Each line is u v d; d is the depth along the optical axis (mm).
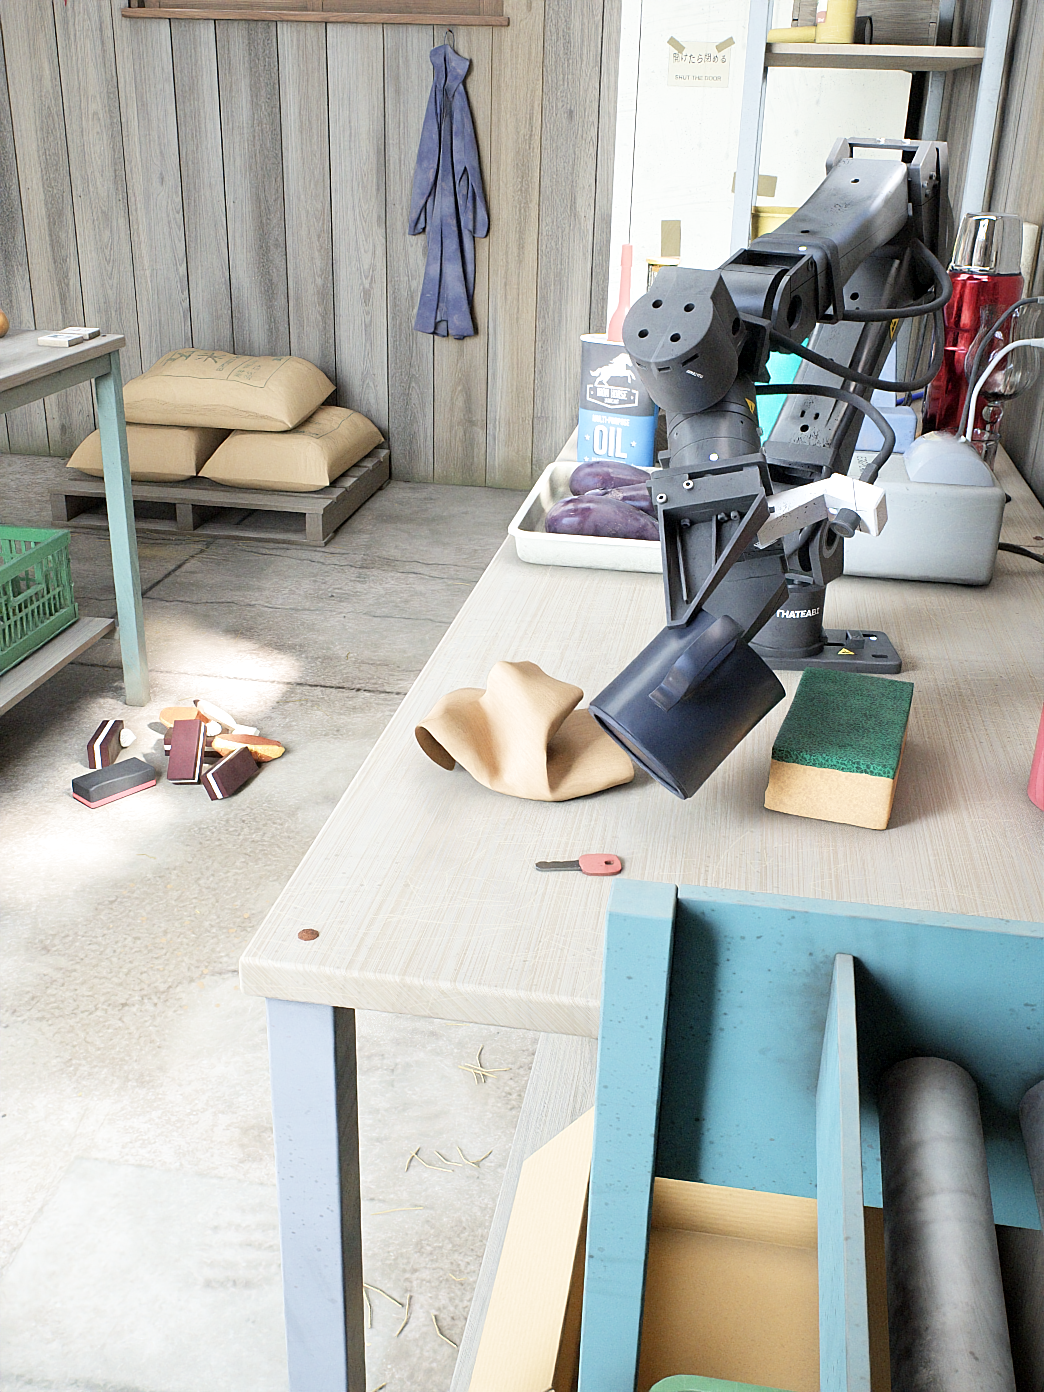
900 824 879
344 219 4437
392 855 825
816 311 969
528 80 4183
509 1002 703
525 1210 1310
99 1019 1950
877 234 1022
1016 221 1587
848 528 860
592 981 712
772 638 1112
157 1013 1967
